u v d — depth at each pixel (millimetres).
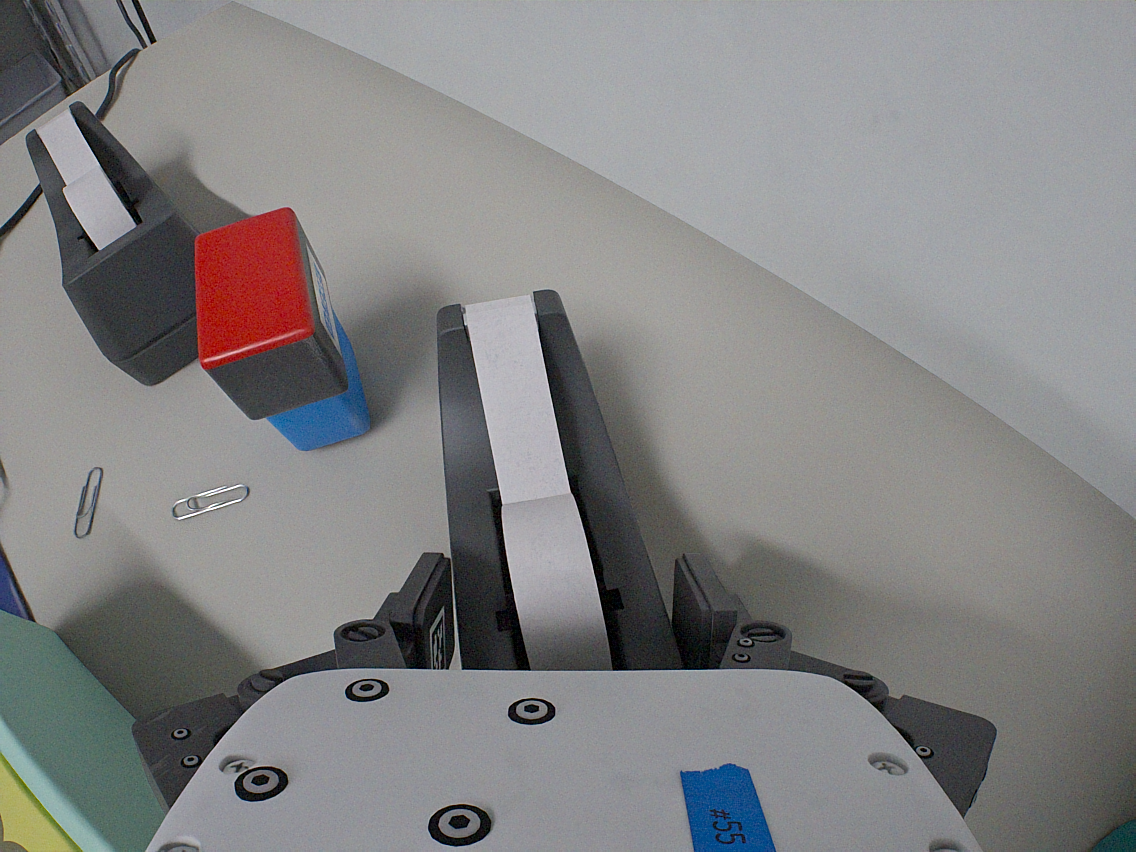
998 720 187
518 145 324
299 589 215
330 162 323
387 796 68
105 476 236
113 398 254
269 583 215
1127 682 189
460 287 278
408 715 87
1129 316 172
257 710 88
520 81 299
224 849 58
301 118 344
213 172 324
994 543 217
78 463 239
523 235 292
